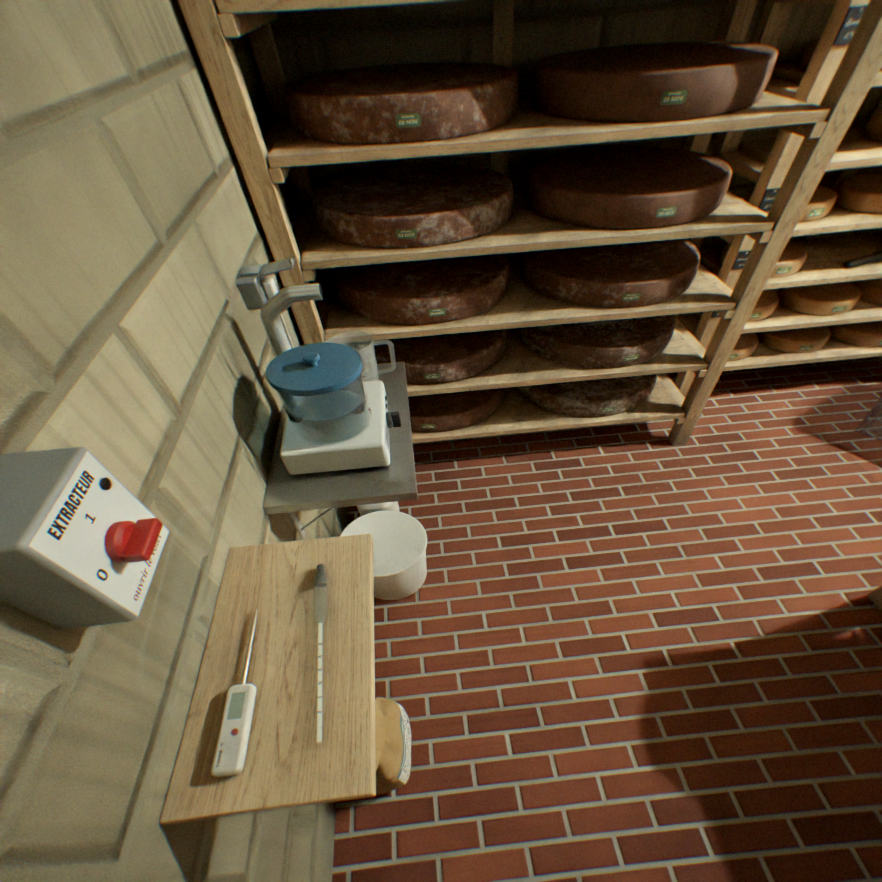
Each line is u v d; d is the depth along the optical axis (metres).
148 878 0.557
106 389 0.586
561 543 1.852
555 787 1.299
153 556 0.511
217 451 0.868
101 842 0.495
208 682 0.692
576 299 1.639
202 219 0.940
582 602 1.675
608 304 1.619
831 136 1.250
